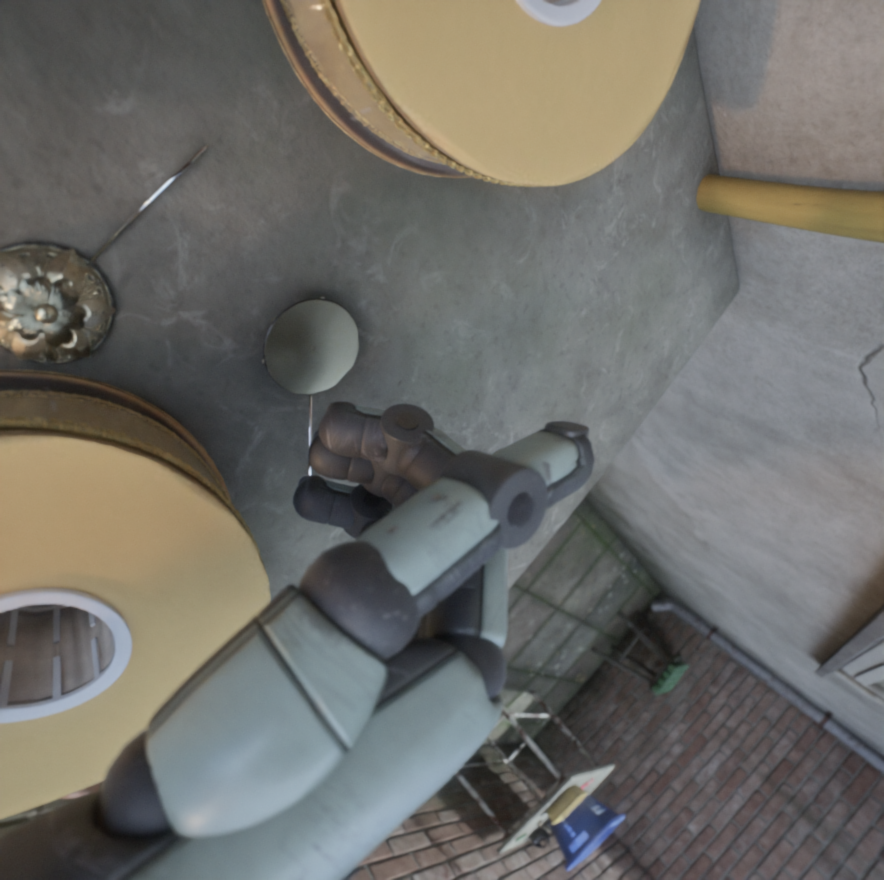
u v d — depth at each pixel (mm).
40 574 110
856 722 1939
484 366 225
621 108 145
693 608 2890
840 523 529
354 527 160
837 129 200
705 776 2706
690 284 292
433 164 162
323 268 162
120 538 118
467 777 2380
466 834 1930
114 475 110
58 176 108
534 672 2721
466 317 206
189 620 143
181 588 136
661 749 2911
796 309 314
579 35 125
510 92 122
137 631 134
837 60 180
